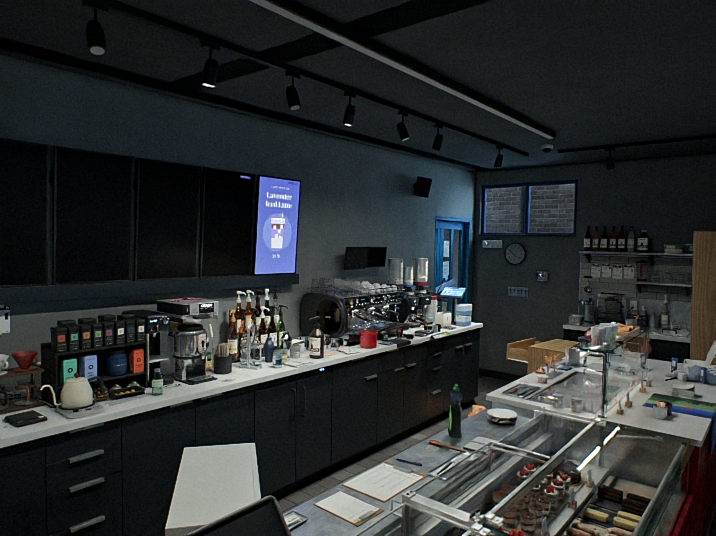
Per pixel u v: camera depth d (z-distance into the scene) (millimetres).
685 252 5639
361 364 4226
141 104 3473
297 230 4476
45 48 2746
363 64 2910
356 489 2123
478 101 3440
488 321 7130
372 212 5446
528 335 6779
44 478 2433
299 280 4680
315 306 4537
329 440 3971
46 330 3095
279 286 4500
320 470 4021
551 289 6570
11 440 2294
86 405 2638
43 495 2434
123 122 3387
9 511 2329
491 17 2282
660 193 5770
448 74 3057
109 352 2947
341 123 4362
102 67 3036
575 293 6385
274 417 3525
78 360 2951
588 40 2519
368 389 4315
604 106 3697
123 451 2722
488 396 3203
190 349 3217
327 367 3919
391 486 2154
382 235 5600
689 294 5631
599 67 2895
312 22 2246
